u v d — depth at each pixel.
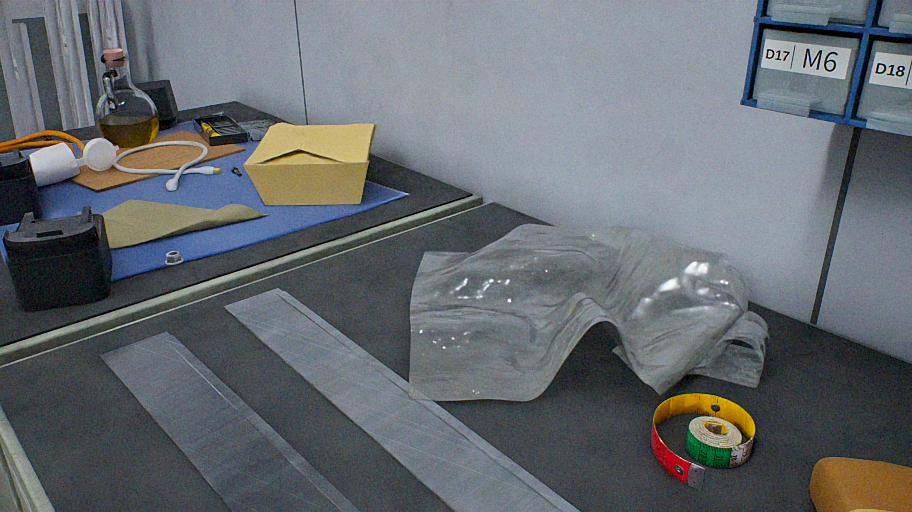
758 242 0.705
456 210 0.963
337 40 1.155
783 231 0.683
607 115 0.797
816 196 0.650
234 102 1.458
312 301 0.725
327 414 0.565
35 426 0.558
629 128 0.780
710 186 0.727
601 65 0.784
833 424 0.547
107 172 1.067
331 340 0.656
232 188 1.014
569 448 0.526
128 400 0.585
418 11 0.986
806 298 0.685
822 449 0.522
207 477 0.502
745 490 0.487
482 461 0.512
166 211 0.938
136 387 0.596
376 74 1.102
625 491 0.487
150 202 0.967
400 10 1.015
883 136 0.595
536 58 0.851
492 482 0.493
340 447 0.530
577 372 0.610
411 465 0.509
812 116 0.476
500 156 0.946
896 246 0.612
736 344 0.645
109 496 0.490
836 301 0.664
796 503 0.477
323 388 0.591
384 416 0.558
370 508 0.477
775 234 0.689
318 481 0.494
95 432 0.550
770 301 0.713
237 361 0.632
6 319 0.702
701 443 0.504
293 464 0.511
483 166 0.976
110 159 1.059
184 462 0.519
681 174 0.748
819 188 0.646
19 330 0.684
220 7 1.432
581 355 0.633
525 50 0.860
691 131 0.725
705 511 0.471
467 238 0.856
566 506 0.471
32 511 0.562
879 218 0.616
